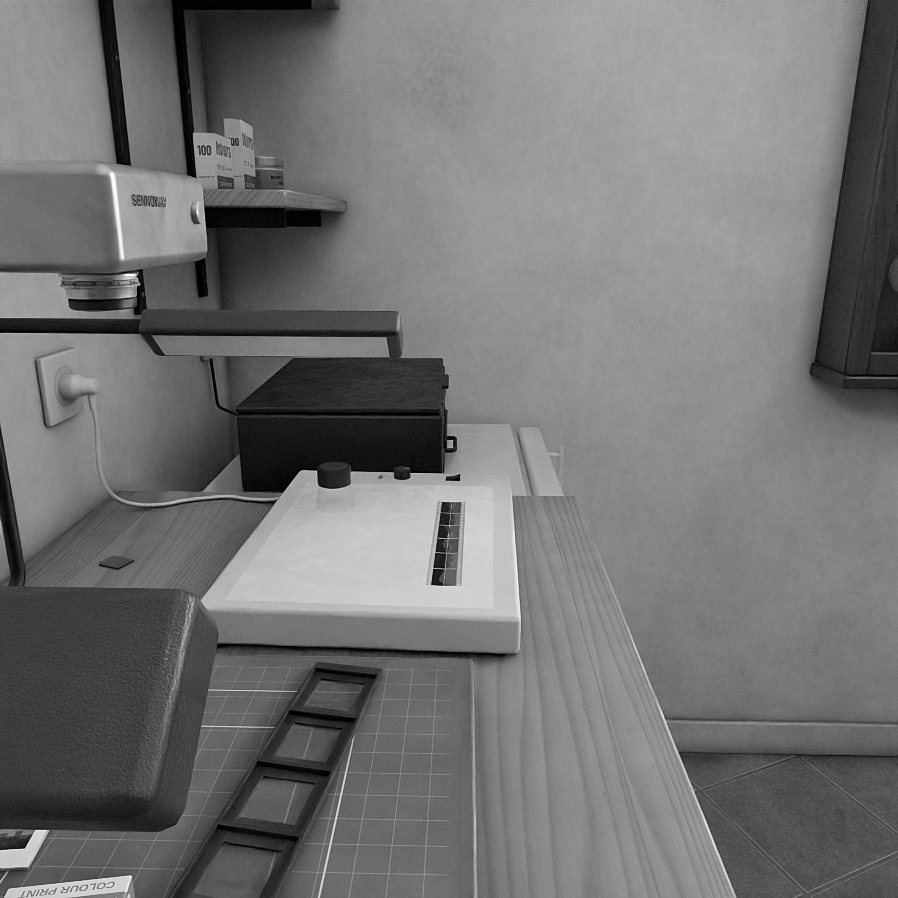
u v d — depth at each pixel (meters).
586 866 0.462
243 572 0.752
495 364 1.600
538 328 1.576
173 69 1.298
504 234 1.522
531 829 0.490
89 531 0.954
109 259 0.292
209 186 1.070
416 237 1.528
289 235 1.532
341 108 1.460
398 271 1.548
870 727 1.828
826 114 1.446
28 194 0.284
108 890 0.366
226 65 1.442
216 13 1.417
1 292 0.823
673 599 1.752
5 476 0.626
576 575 0.843
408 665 0.617
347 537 0.836
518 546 0.917
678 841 0.481
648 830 0.490
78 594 0.138
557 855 0.470
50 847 0.436
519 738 0.576
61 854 0.431
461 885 0.413
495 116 1.459
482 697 0.626
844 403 1.609
